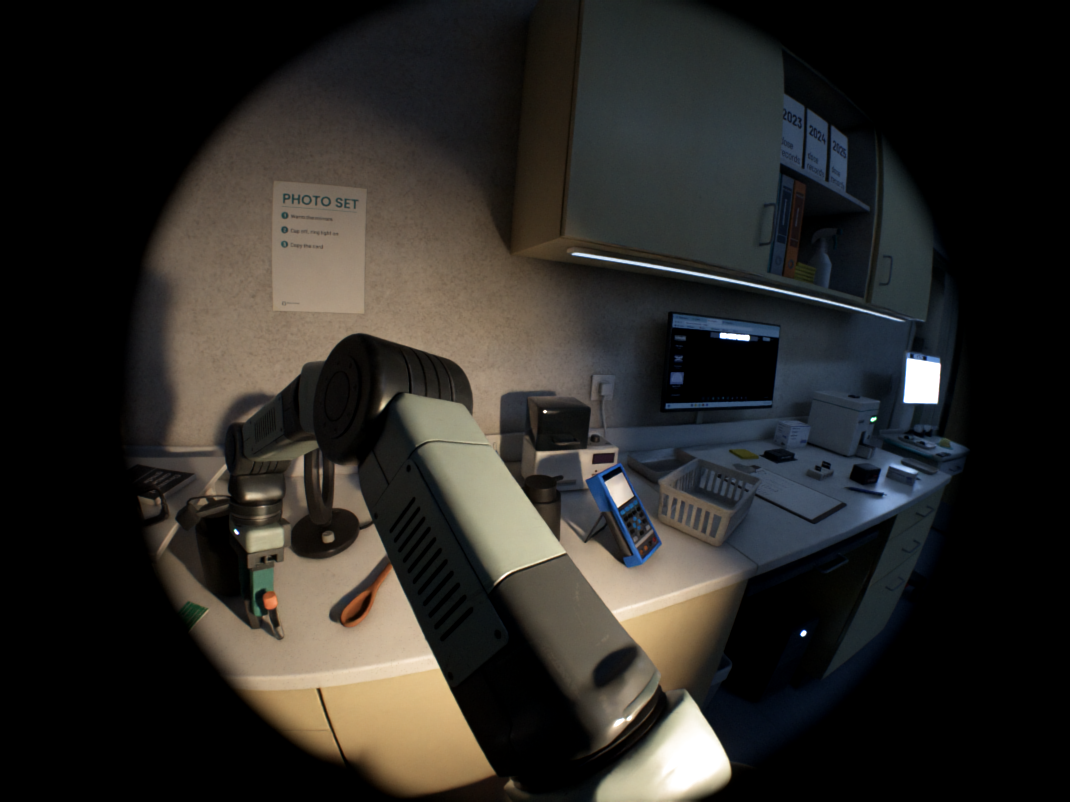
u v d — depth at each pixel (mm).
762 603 1272
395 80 790
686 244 796
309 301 846
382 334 931
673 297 1237
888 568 1146
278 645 446
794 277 1093
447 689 514
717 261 839
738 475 947
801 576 1336
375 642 484
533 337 1085
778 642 1178
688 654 731
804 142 938
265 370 845
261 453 401
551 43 722
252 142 711
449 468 218
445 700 518
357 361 256
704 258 823
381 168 834
